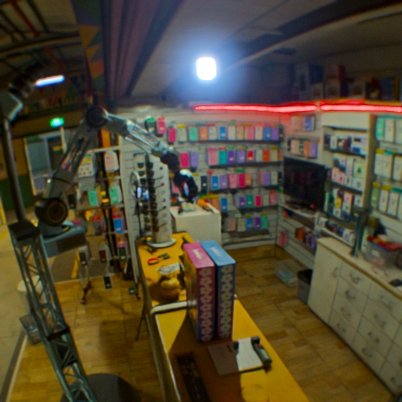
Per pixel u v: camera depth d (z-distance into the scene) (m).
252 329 1.305
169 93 3.077
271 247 4.311
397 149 1.828
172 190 3.479
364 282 2.137
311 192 2.874
